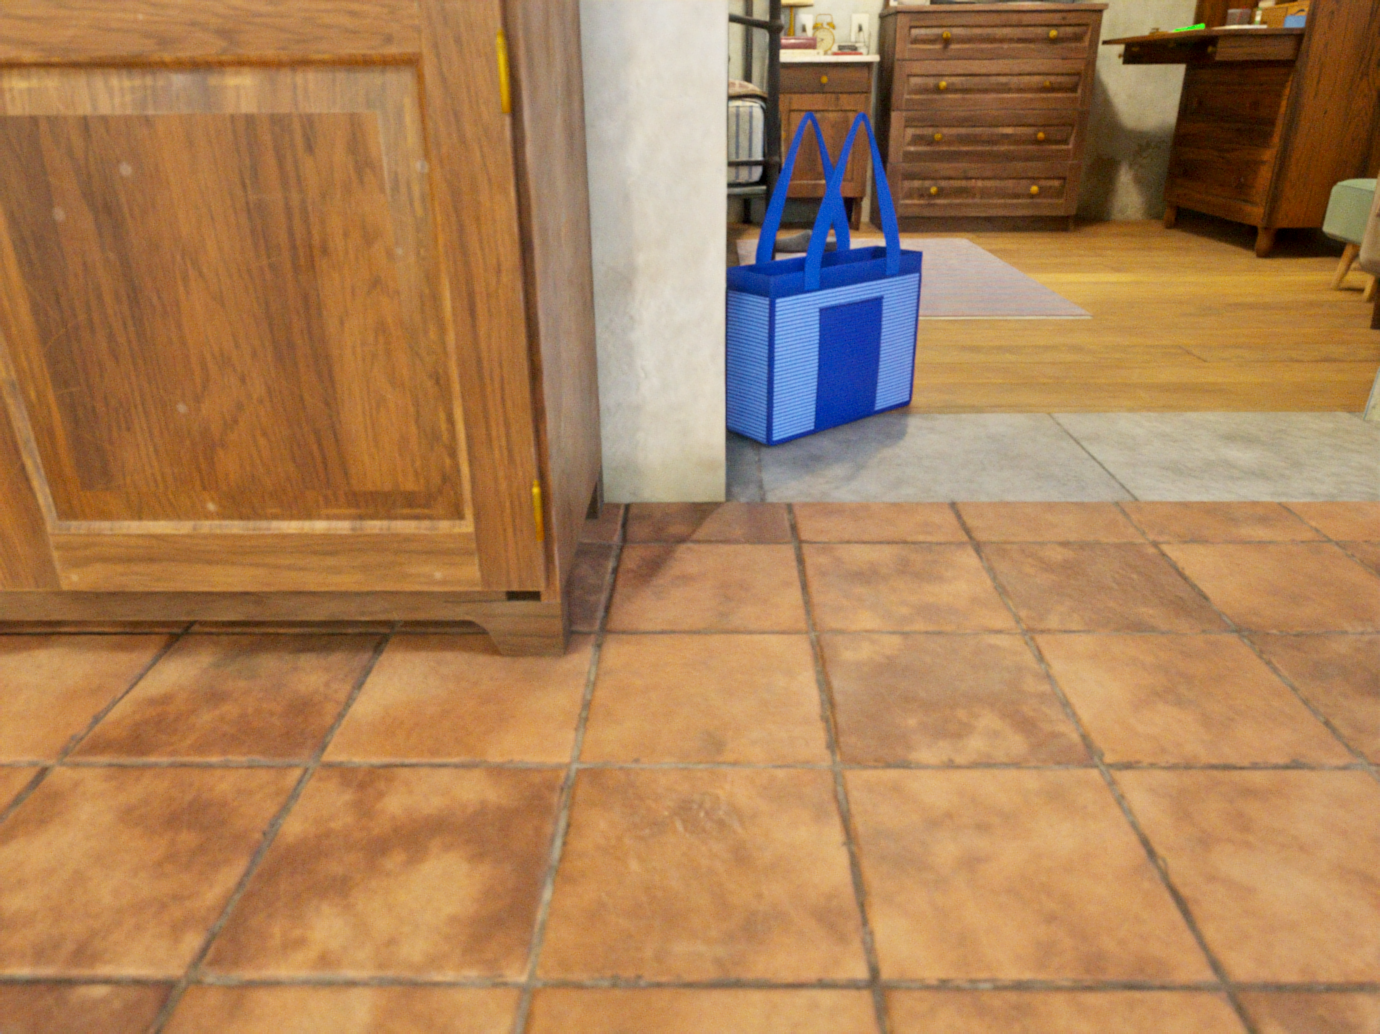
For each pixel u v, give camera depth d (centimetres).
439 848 83.8
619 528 145.0
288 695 105.3
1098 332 255.3
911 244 395.6
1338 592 124.5
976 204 422.6
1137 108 447.0
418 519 104.0
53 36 85.3
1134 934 74.7
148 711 102.8
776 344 169.5
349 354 96.3
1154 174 458.2
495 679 107.8
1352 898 77.9
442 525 103.7
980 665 109.5
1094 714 100.8
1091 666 109.1
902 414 193.4
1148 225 446.2
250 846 84.3
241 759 95.4
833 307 175.3
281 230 91.7
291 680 108.0
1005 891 78.8
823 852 83.0
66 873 81.5
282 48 85.5
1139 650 112.2
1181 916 76.5
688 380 145.8
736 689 105.6
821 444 177.7
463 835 85.3
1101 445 175.8
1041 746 96.1
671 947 74.0
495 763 94.9
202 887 80.0
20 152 89.3
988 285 313.5
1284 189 348.6
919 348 241.6
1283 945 73.7
